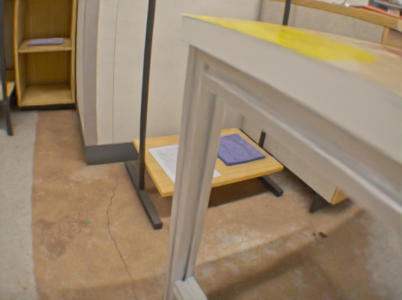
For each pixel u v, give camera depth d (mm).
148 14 836
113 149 1229
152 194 1092
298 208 1082
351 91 154
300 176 1118
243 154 1141
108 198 1027
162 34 1139
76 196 1001
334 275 738
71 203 959
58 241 775
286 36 280
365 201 152
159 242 861
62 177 1090
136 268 745
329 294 665
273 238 918
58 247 752
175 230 480
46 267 665
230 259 820
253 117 262
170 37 1158
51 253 721
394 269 714
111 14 1021
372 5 1482
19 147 1222
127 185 1121
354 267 760
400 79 169
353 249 845
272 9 1217
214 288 706
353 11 835
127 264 753
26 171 1069
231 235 925
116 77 1123
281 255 840
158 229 918
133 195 1069
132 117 1218
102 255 767
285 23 1064
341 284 697
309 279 733
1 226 753
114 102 1157
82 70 1124
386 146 131
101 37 1037
